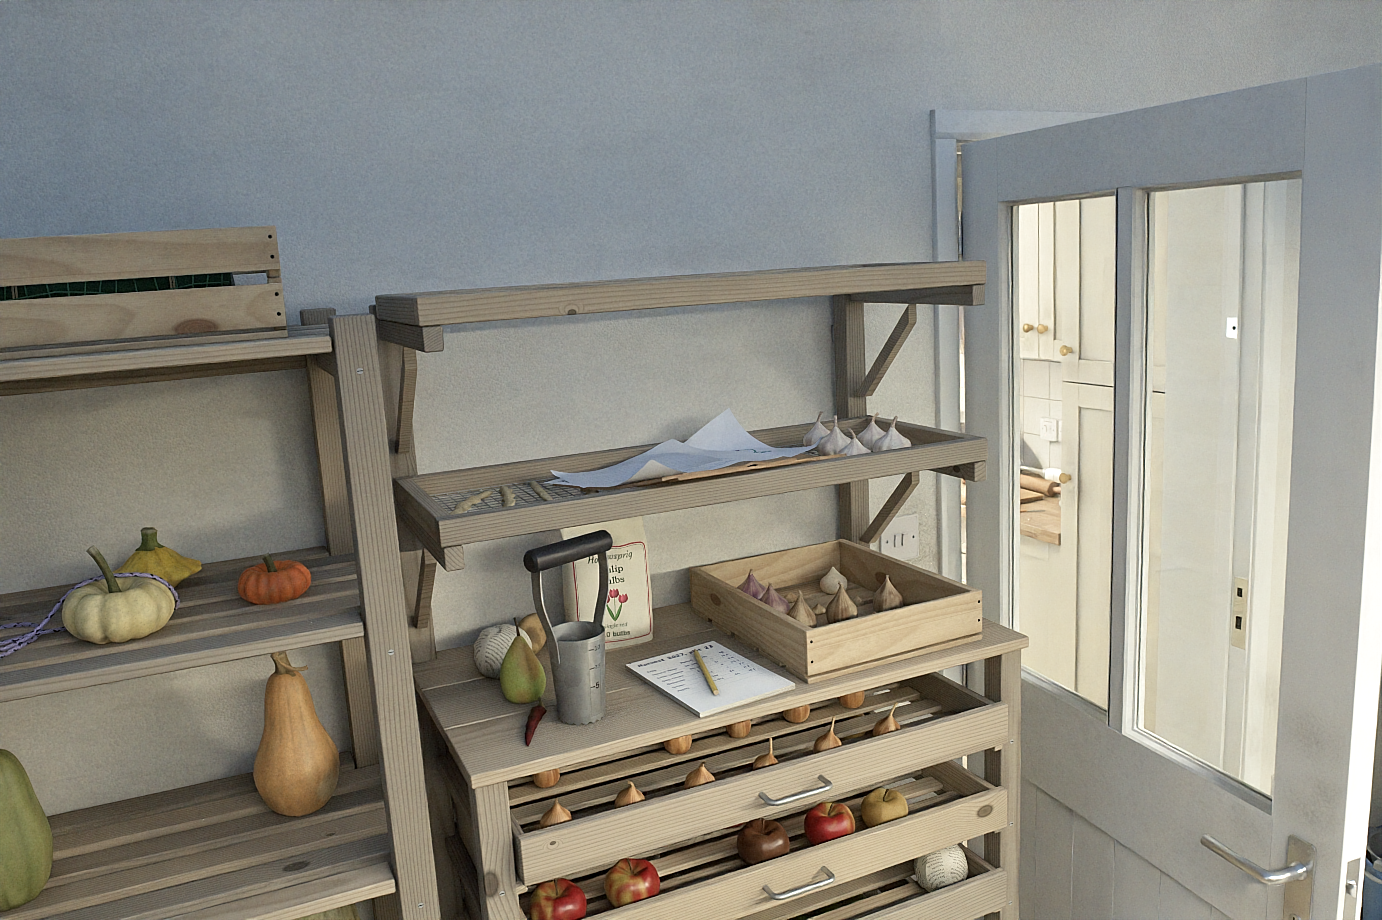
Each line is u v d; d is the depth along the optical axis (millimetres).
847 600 1594
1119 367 1615
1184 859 1588
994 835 1611
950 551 2036
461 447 1627
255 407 1495
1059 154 1683
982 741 1528
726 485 1397
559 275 1654
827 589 1767
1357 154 1202
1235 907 1500
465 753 1277
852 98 1828
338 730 1607
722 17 1708
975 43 1919
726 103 1732
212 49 1409
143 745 1492
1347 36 2338
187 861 1301
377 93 1505
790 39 1764
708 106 1719
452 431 1618
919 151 1900
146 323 1093
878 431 1663
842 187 1844
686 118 1706
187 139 1412
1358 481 1248
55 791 1452
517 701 1410
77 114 1354
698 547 1823
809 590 1797
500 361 1634
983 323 1926
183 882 1274
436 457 1613
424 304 1202
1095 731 1755
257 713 1553
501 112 1582
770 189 1787
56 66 1337
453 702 1431
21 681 1053
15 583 1397
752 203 1776
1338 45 2329
